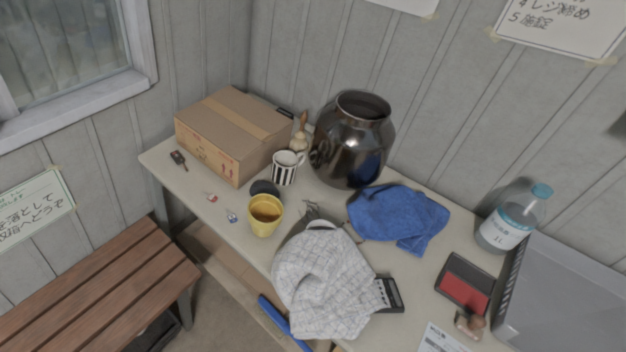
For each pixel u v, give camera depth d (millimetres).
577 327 771
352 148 931
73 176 1054
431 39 900
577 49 705
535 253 914
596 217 820
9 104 851
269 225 861
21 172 917
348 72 1128
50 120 874
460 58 872
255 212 955
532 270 876
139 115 1135
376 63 1038
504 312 745
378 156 947
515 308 800
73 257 1235
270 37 1299
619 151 735
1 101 833
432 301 811
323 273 742
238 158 980
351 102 1081
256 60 1418
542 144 827
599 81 704
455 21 838
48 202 1026
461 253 913
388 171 1146
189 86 1249
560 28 708
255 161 1059
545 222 906
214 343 1380
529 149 851
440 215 993
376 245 925
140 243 1252
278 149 1149
